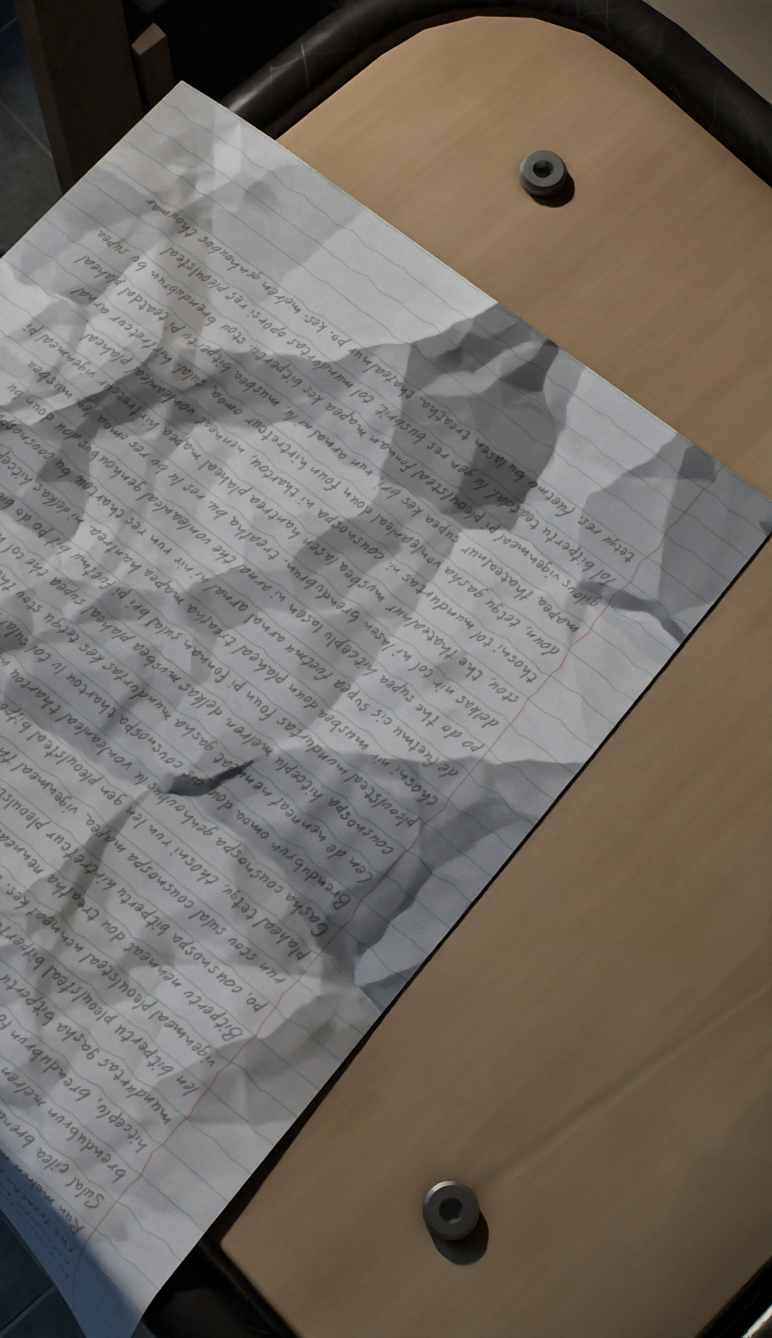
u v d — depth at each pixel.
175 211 0.497
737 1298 0.416
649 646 0.461
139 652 0.459
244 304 0.489
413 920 0.440
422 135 0.505
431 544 0.469
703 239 0.497
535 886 0.443
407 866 0.444
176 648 0.460
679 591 0.466
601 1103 0.428
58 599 0.462
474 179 0.501
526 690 0.457
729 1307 0.416
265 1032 0.431
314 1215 0.420
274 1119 0.425
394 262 0.493
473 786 0.450
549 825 0.448
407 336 0.486
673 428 0.480
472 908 0.441
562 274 0.493
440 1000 0.435
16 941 0.437
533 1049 0.432
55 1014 0.432
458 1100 0.428
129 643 0.460
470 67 0.512
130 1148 0.423
